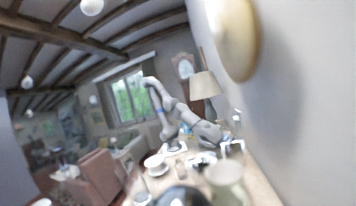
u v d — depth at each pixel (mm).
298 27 103
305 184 134
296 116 165
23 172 1128
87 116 3395
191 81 797
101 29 1516
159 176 488
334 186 67
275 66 198
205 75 742
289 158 196
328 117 91
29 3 383
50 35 828
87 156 1302
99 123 3313
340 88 66
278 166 247
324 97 95
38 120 3715
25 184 1066
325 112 96
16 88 1300
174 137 748
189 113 555
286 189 200
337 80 68
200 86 746
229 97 724
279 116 226
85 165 1133
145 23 1698
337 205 53
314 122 120
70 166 1994
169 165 564
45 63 1449
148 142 3124
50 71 1665
